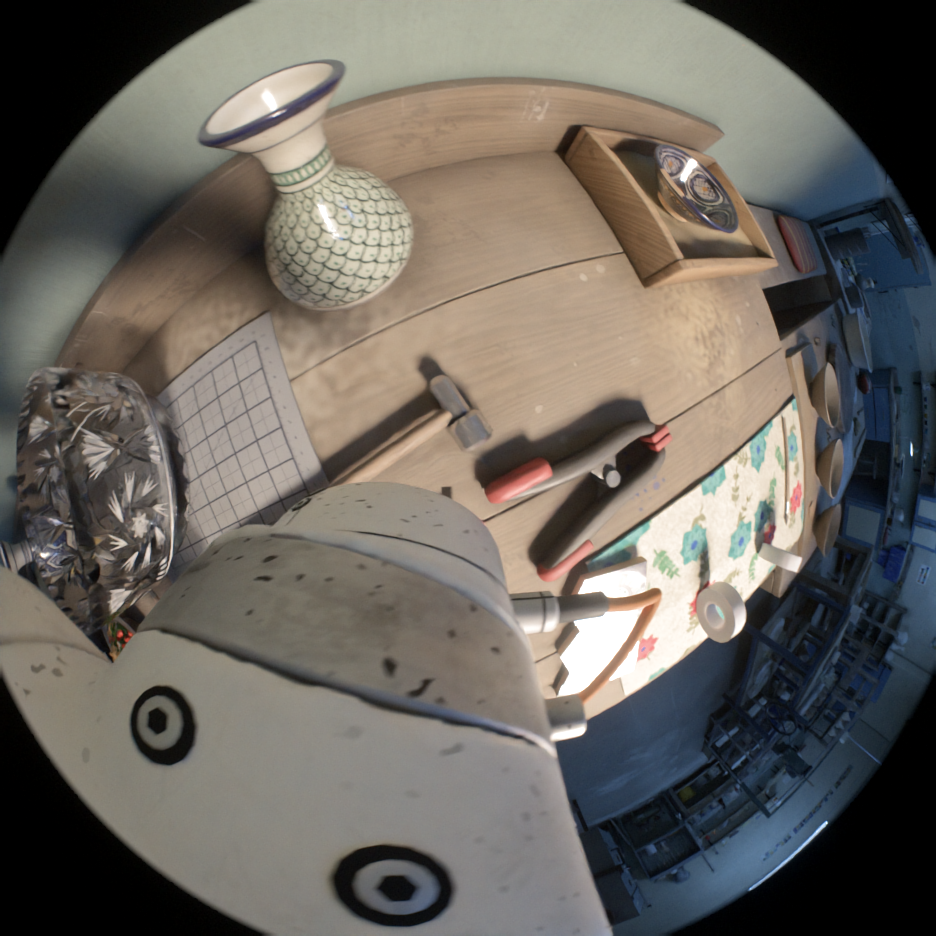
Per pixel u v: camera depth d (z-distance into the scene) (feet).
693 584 0.898
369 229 0.405
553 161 0.669
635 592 0.817
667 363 0.796
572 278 0.735
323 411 0.713
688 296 0.778
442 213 0.672
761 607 4.924
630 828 6.106
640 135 0.538
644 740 5.086
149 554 0.430
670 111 0.356
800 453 0.927
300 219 0.331
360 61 0.184
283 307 0.662
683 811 4.908
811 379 1.197
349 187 0.331
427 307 0.710
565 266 0.728
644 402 0.802
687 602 0.915
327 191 0.310
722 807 3.961
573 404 0.779
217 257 0.541
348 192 0.335
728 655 4.984
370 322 0.698
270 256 0.402
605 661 0.858
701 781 6.095
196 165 0.236
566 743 4.603
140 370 0.604
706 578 0.897
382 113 0.353
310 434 0.717
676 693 4.851
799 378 1.170
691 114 0.356
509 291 0.724
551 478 0.720
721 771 5.899
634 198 0.551
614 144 0.539
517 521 0.802
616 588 0.808
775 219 1.107
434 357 0.727
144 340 0.574
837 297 1.411
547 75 0.312
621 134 0.487
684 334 0.792
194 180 0.273
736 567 0.940
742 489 0.884
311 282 0.450
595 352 0.768
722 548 0.905
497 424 0.764
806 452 1.251
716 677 5.079
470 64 0.264
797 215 1.115
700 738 5.863
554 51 0.208
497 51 0.219
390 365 0.718
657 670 0.959
